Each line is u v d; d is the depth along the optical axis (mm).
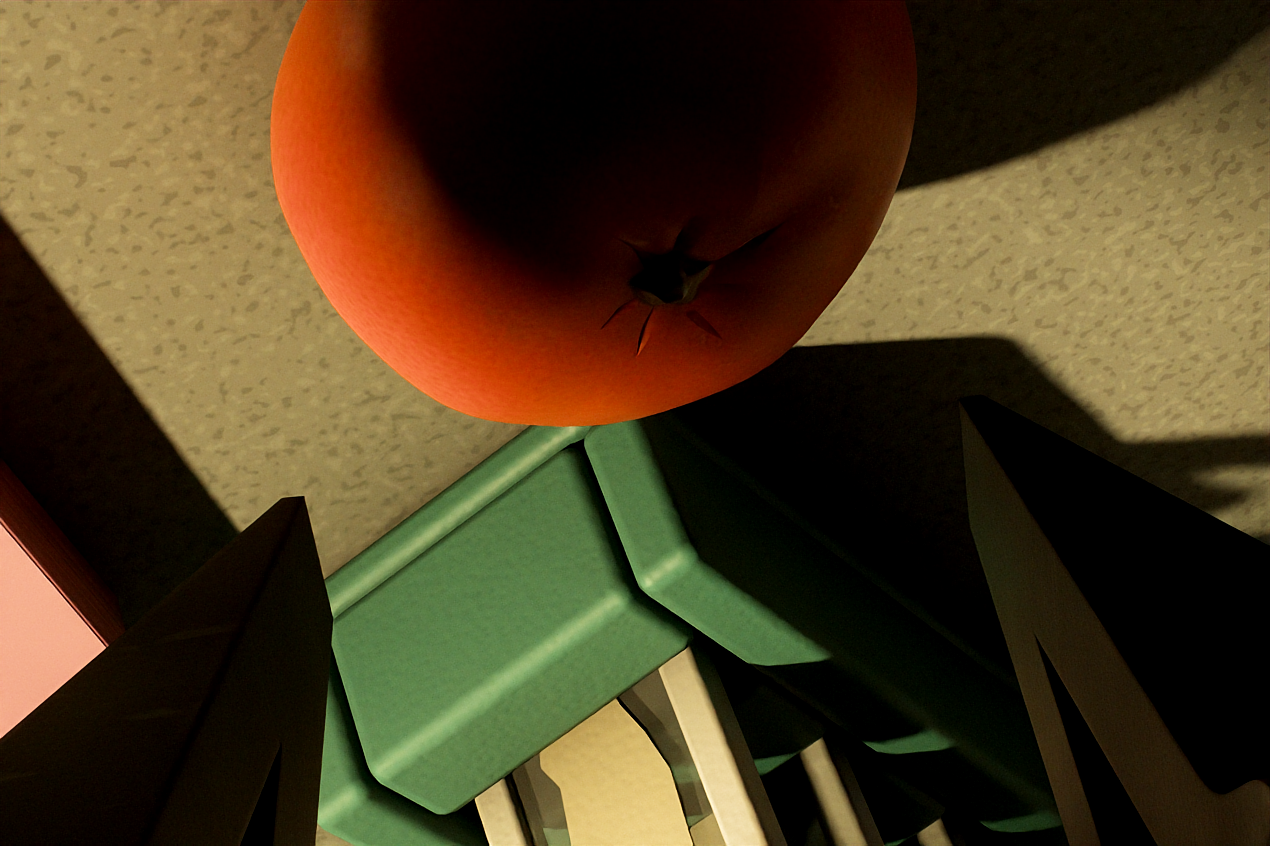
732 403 305
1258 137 300
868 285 299
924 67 279
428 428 294
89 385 276
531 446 296
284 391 284
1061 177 296
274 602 188
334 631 300
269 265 272
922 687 314
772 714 301
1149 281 311
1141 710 158
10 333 268
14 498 277
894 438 317
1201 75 291
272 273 273
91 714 172
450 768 291
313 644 197
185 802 165
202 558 298
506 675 285
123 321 272
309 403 287
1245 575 167
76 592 283
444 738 288
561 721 291
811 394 308
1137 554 171
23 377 273
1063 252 304
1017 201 296
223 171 262
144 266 268
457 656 289
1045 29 280
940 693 318
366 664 296
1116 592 167
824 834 306
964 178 292
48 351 271
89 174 258
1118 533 174
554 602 285
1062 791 186
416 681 291
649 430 289
